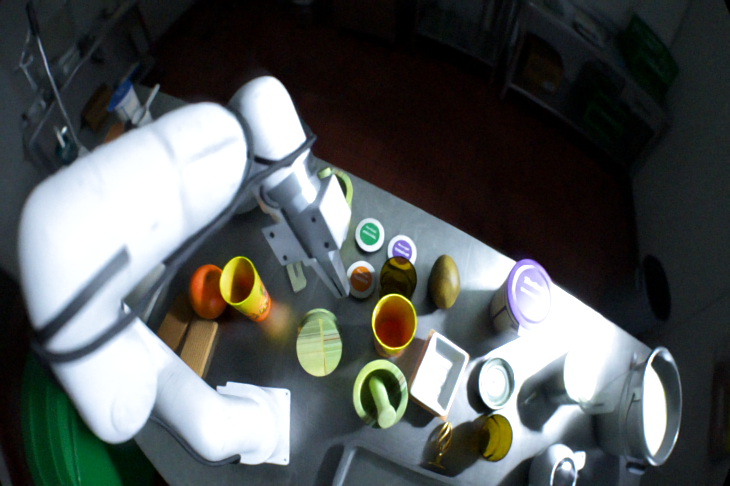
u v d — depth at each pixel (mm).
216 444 282
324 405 547
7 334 1200
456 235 692
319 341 490
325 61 2296
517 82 1964
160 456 475
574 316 605
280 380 564
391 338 598
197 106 185
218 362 572
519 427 516
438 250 677
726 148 570
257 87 248
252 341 594
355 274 638
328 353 490
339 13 2222
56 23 1148
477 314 617
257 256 670
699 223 841
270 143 259
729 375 375
